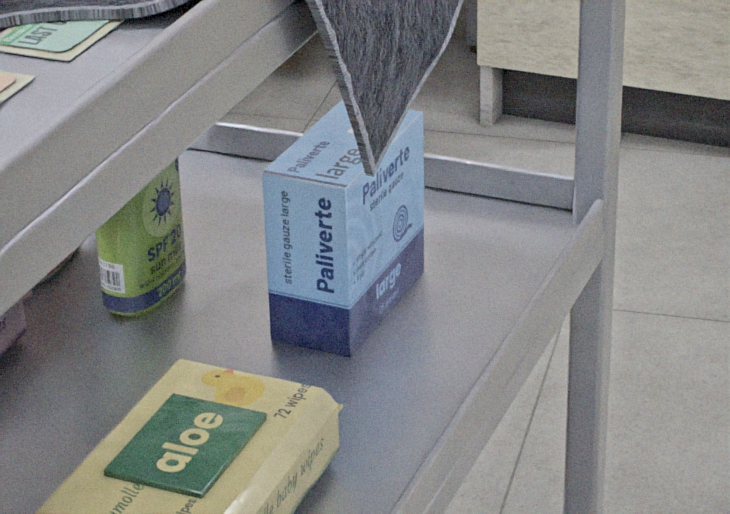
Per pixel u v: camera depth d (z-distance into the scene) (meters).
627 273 2.395
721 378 2.179
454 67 2.973
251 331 1.199
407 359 1.167
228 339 1.192
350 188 1.120
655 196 2.578
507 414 2.124
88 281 1.259
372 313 1.188
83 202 0.624
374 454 1.079
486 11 2.678
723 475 2.014
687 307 2.319
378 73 0.804
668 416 2.114
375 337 1.190
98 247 1.201
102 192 0.635
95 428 1.108
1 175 0.574
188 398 1.038
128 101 0.641
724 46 2.567
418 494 1.014
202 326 1.206
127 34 0.731
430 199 1.352
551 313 1.213
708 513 1.956
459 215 1.330
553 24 2.648
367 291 1.174
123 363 1.169
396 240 1.203
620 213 2.537
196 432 1.009
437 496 1.047
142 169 0.659
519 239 1.298
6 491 1.054
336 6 0.761
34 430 1.107
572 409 1.386
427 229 1.313
